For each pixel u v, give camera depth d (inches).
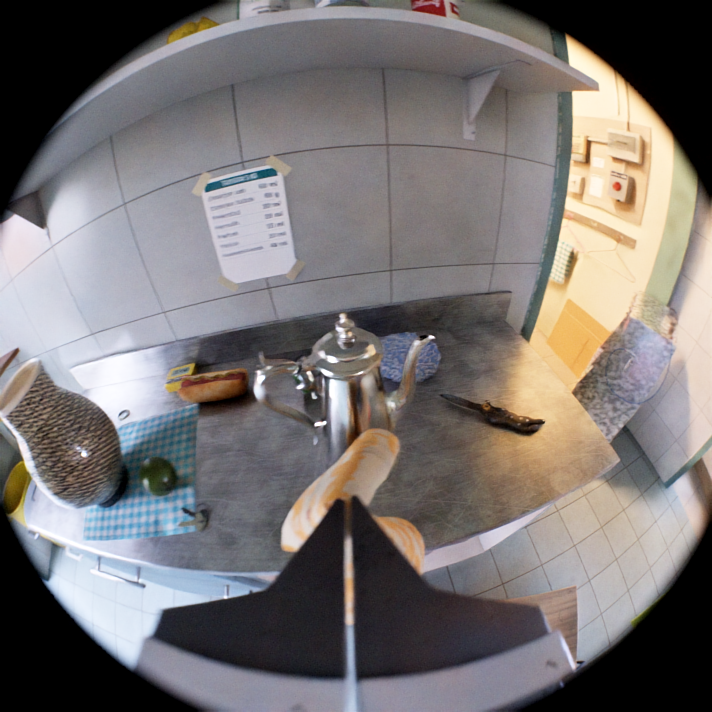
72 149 7.43
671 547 21.44
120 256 15.72
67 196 10.76
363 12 4.88
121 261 15.99
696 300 24.72
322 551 2.25
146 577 17.32
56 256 13.21
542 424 16.00
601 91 24.79
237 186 15.21
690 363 28.17
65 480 8.16
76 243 13.49
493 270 22.85
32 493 19.43
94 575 26.65
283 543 7.12
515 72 8.71
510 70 8.44
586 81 6.16
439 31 5.85
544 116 13.48
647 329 25.37
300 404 19.15
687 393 29.09
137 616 23.53
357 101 12.86
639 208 32.75
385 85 12.23
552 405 17.08
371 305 22.77
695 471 30.42
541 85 9.39
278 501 13.66
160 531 11.57
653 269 32.60
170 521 12.16
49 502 10.83
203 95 10.39
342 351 9.75
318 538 2.45
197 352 22.02
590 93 28.24
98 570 10.71
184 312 20.26
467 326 25.17
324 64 10.20
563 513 37.01
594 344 56.16
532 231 20.63
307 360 10.48
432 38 6.67
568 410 16.52
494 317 25.31
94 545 9.68
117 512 11.94
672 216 23.58
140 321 19.66
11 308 13.17
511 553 34.03
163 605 27.03
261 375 10.06
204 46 4.91
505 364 20.81
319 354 10.26
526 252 22.00
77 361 20.06
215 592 22.90
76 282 15.43
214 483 14.41
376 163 15.94
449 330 24.82
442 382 19.87
